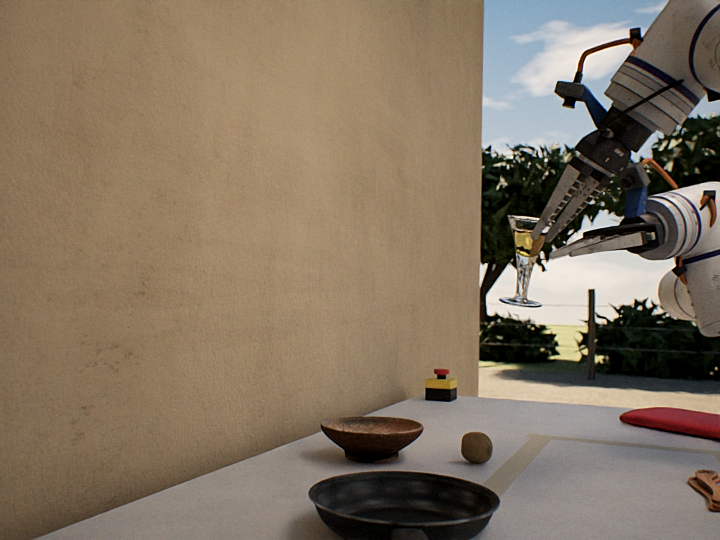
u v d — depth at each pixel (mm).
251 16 1204
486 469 1067
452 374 2467
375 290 1760
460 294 2573
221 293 1119
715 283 1077
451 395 1835
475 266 2800
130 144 922
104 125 878
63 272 817
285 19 1318
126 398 916
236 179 1160
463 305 2615
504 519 816
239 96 1169
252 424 1209
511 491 942
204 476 985
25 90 768
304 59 1391
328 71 1497
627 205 1066
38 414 784
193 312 1050
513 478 1014
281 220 1304
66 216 821
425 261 2161
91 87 858
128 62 919
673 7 817
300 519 797
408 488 853
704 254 1082
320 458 1116
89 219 855
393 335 1887
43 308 790
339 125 1551
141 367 943
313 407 1431
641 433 1424
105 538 722
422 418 1543
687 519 838
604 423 1538
